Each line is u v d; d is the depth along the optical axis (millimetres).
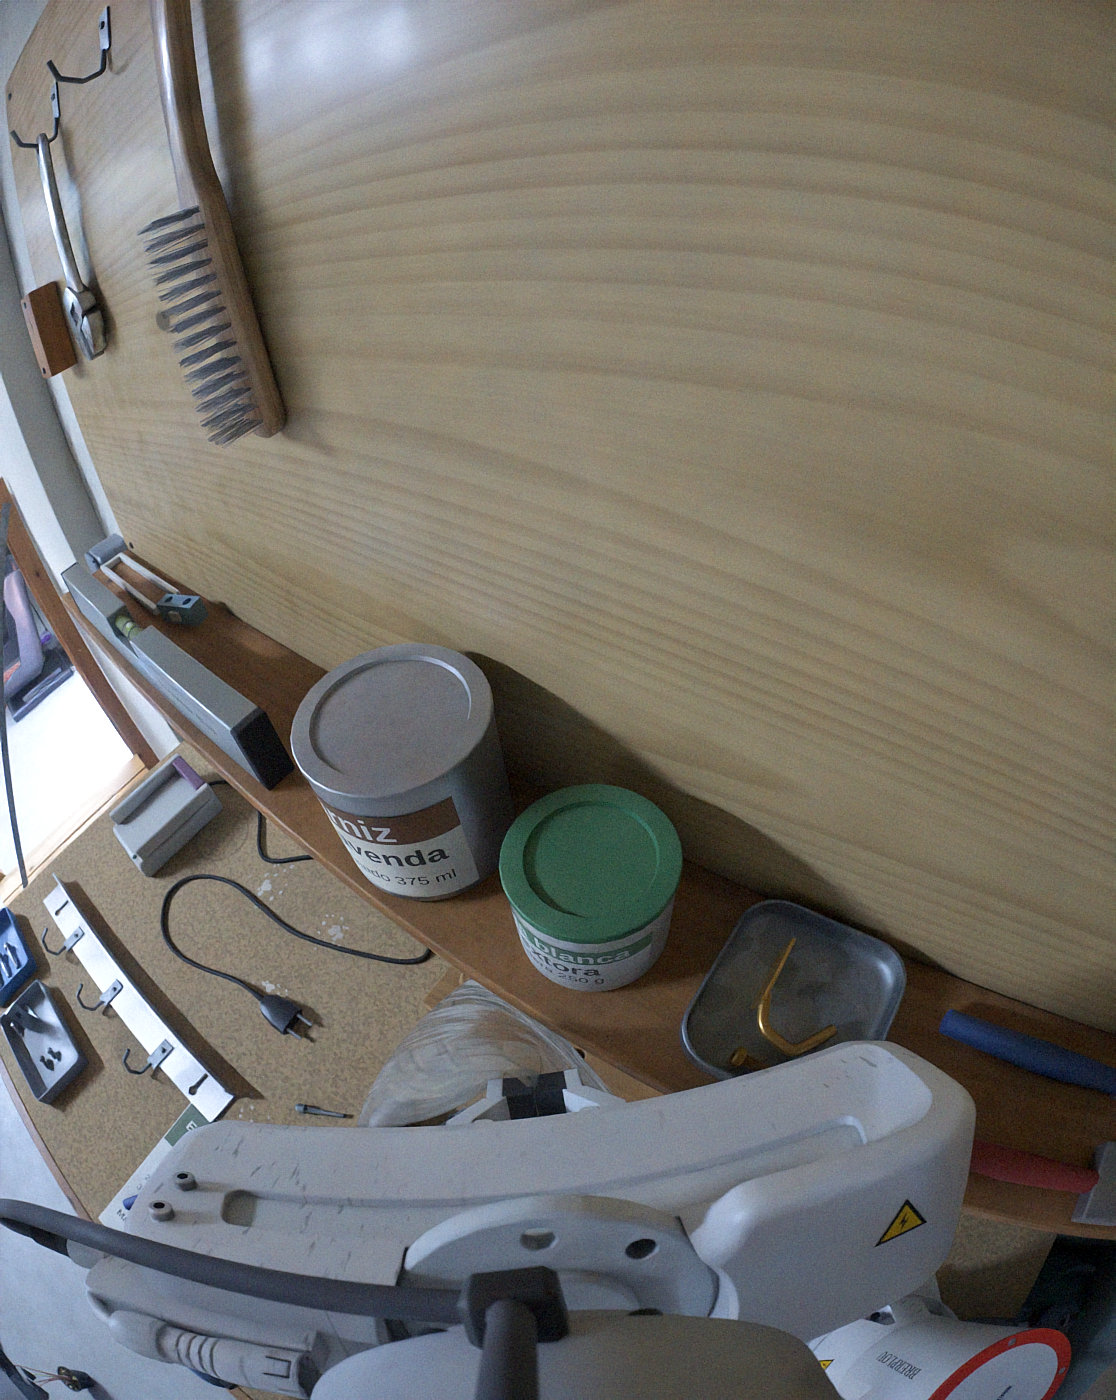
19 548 1050
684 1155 107
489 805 273
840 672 182
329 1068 491
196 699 341
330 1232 86
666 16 88
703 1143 110
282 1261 71
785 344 133
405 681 280
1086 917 159
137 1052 484
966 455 120
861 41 70
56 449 647
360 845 262
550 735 302
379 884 288
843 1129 103
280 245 207
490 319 179
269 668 435
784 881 261
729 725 226
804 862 245
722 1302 71
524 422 198
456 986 537
